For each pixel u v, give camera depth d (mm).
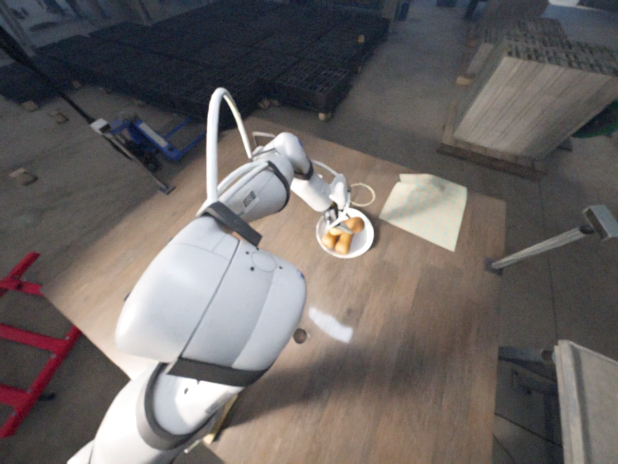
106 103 2830
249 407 538
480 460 485
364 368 584
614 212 1851
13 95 2580
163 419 161
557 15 5203
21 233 1721
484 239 805
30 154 2263
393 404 542
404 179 974
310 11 4101
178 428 160
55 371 1143
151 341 97
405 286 708
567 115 1657
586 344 1295
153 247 784
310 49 3064
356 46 3165
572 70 1458
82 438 1060
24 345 1283
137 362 589
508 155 2068
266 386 561
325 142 1122
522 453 1036
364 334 630
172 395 168
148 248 782
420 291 699
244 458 487
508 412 1122
